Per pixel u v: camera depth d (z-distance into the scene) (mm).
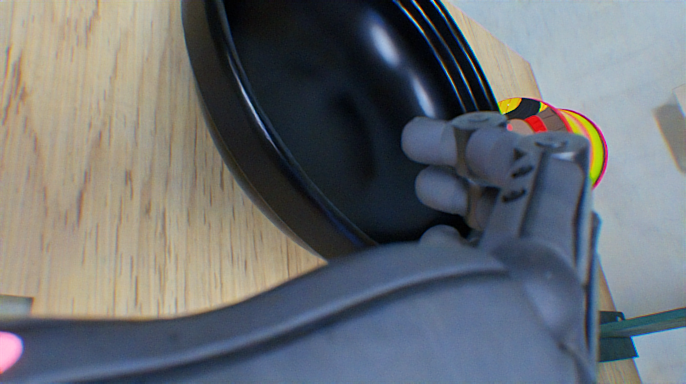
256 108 157
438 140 115
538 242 62
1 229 155
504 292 53
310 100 272
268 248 225
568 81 586
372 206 273
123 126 197
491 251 62
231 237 213
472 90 308
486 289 52
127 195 188
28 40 183
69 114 184
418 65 313
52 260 161
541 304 56
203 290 195
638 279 500
